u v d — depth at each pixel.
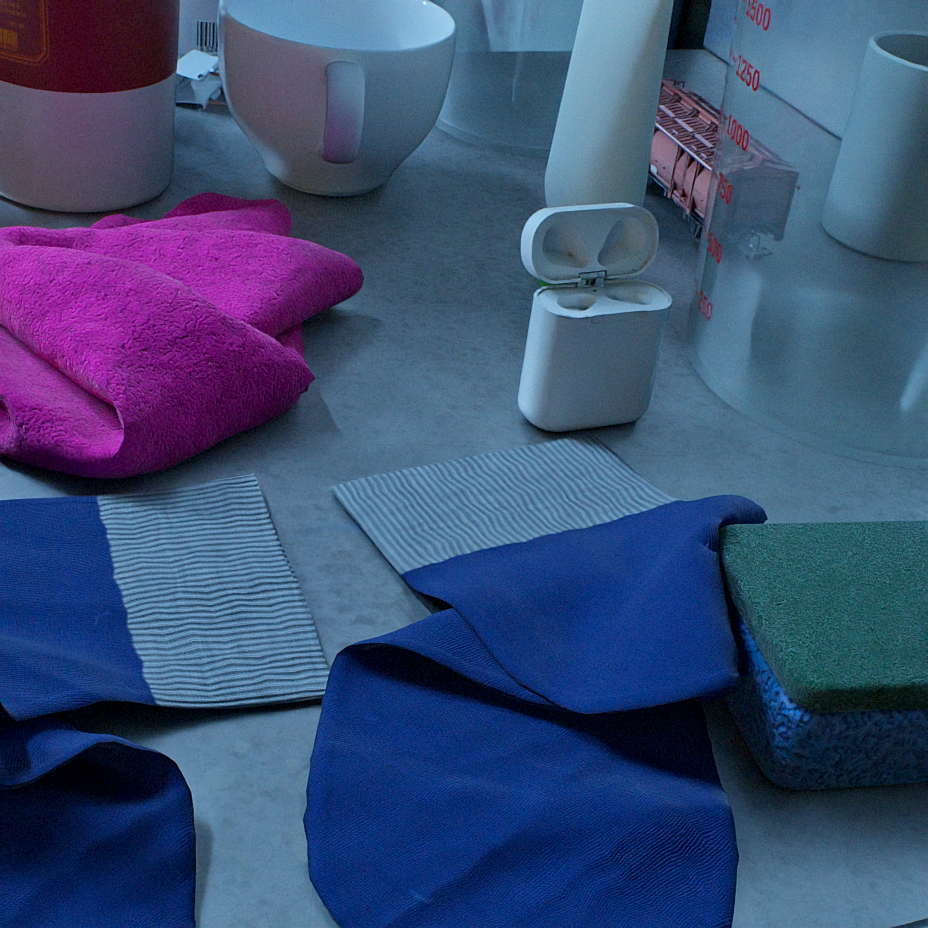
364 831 0.327
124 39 0.537
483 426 0.478
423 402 0.486
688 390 0.512
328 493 0.437
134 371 0.428
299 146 0.580
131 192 0.573
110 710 0.354
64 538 0.401
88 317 0.436
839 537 0.388
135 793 0.326
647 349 0.470
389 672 0.371
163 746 0.346
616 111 0.505
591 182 0.522
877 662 0.348
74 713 0.352
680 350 0.536
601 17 0.507
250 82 0.571
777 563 0.376
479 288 0.558
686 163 0.601
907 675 0.345
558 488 0.449
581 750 0.357
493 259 0.580
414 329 0.526
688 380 0.518
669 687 0.345
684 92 0.647
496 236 0.598
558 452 0.465
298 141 0.578
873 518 0.460
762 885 0.332
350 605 0.396
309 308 0.494
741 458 0.480
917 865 0.343
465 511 0.432
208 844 0.324
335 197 0.611
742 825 0.347
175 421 0.431
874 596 0.369
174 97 0.578
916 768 0.359
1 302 0.455
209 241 0.492
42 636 0.367
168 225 0.515
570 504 0.443
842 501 0.466
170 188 0.600
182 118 0.662
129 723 0.351
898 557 0.384
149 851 0.312
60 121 0.547
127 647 0.368
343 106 0.539
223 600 0.387
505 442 0.471
